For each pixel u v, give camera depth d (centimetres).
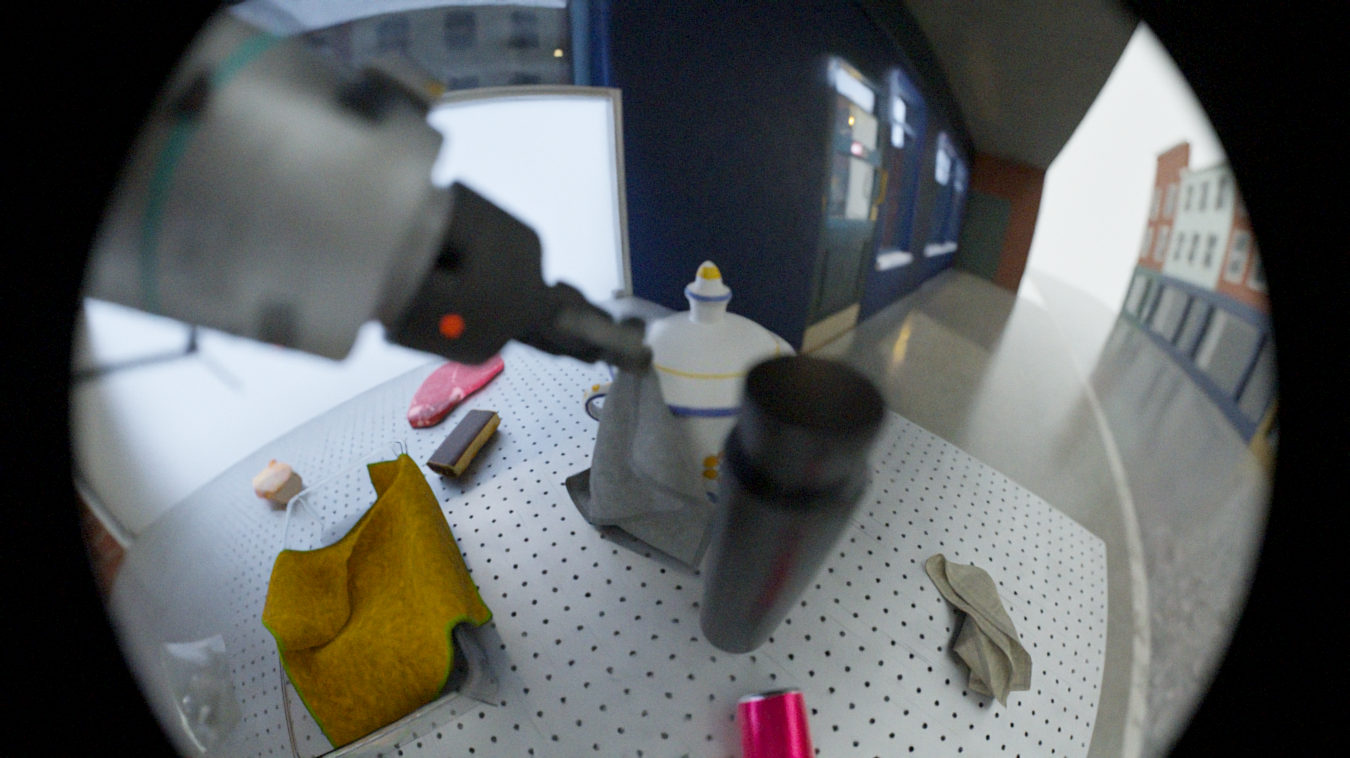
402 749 14.0
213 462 32.9
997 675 16.6
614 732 19.2
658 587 30.6
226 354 31.9
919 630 23.7
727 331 28.7
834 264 204.6
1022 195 418.2
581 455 45.8
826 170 152.9
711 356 26.7
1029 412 169.2
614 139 72.3
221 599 16.0
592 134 70.4
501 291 10.8
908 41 133.5
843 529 13.1
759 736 15.9
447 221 8.8
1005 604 22.8
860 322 283.6
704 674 23.5
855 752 16.0
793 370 13.3
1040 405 175.5
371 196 5.4
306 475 39.2
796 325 201.5
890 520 34.9
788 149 126.9
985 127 299.2
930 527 33.2
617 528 36.3
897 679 20.4
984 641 19.4
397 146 5.5
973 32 103.1
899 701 18.7
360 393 61.1
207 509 26.5
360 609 22.7
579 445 47.6
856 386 12.3
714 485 30.1
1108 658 37.8
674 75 79.3
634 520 32.3
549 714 20.0
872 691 20.1
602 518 34.3
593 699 21.5
